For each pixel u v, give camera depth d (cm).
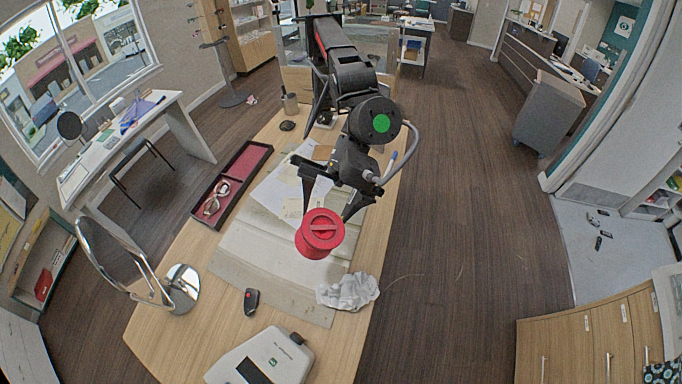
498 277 100.3
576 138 114.8
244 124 201.0
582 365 26.3
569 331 40.5
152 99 103.4
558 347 40.9
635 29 51.8
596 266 91.5
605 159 99.2
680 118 47.6
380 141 25.2
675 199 75.9
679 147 56.3
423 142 187.6
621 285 73.7
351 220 51.4
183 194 132.1
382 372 67.4
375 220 52.0
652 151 74.2
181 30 174.4
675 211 80.5
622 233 105.0
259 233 46.8
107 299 55.2
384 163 66.7
